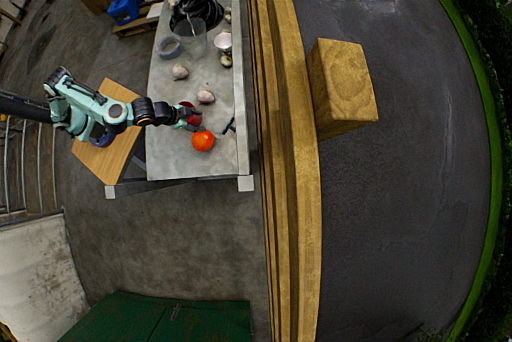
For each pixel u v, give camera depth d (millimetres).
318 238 293
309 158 289
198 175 709
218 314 1234
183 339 918
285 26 283
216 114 707
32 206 1339
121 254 1431
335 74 228
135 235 1436
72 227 1393
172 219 1451
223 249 1475
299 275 294
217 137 709
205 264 1470
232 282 1484
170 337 916
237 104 448
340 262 1525
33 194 1339
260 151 1142
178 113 416
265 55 544
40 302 696
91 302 1413
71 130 476
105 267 1422
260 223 1483
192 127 480
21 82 1239
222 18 692
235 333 1022
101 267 1420
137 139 745
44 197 1358
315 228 292
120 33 1286
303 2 1458
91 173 1401
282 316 566
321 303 1528
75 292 1261
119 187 463
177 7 601
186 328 1038
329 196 1505
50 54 1288
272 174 575
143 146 1183
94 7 1158
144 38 1393
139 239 1439
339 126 275
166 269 1455
